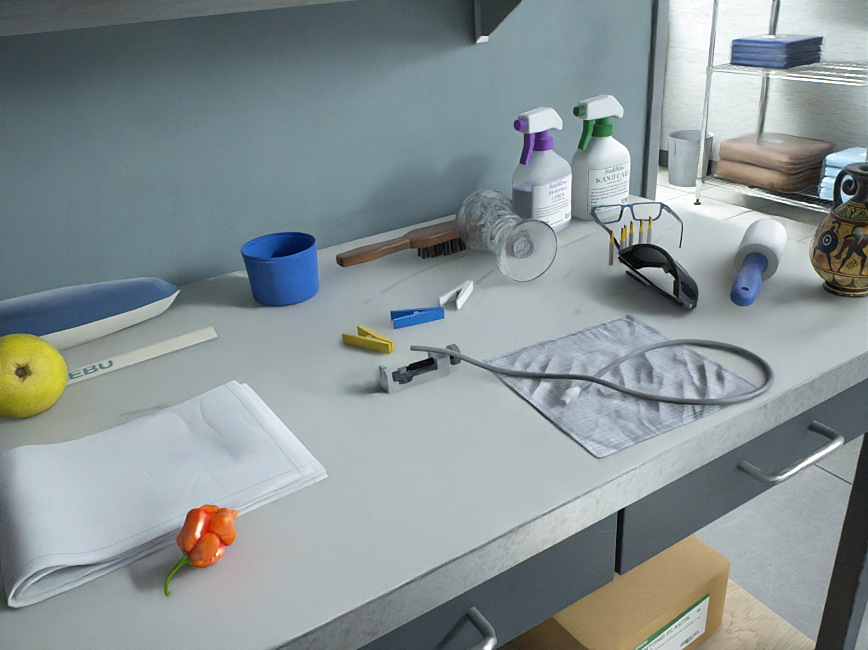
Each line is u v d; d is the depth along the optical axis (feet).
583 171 3.803
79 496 2.035
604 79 4.434
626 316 2.859
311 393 2.518
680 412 2.254
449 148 4.037
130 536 1.868
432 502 1.969
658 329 2.756
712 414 2.241
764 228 3.147
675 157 13.439
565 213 3.762
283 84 3.446
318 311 3.114
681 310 2.883
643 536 2.366
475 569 1.829
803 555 5.384
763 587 5.147
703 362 2.509
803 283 3.025
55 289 2.971
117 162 3.191
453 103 3.953
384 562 1.784
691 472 2.382
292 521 1.940
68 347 2.945
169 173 3.319
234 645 1.595
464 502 1.960
